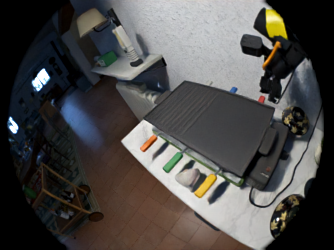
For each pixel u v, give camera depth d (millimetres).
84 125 2823
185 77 782
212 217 306
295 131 283
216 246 753
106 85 3890
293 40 126
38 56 4385
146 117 515
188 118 436
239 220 268
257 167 276
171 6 440
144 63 741
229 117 378
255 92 492
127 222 1163
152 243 943
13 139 4960
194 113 437
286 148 325
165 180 437
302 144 296
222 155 316
